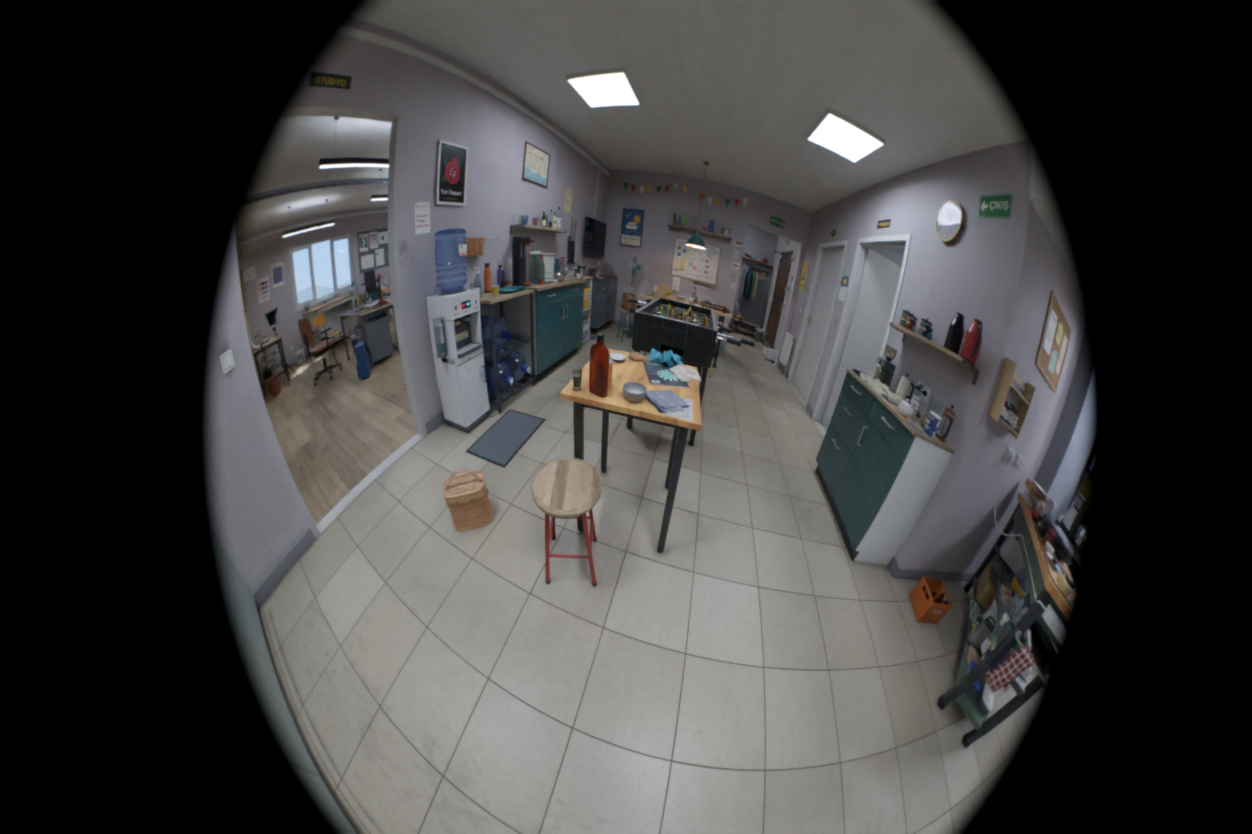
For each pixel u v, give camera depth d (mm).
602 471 1901
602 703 821
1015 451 697
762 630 1124
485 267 2035
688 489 1896
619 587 1248
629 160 3647
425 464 1581
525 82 1454
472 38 751
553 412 2429
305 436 1295
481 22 650
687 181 4054
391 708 498
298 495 667
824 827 393
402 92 667
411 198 1138
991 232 537
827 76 884
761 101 1479
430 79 799
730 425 2746
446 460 1670
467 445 1849
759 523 1710
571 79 1480
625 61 1308
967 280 824
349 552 867
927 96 474
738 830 464
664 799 567
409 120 833
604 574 1291
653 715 810
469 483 1274
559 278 2884
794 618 1171
